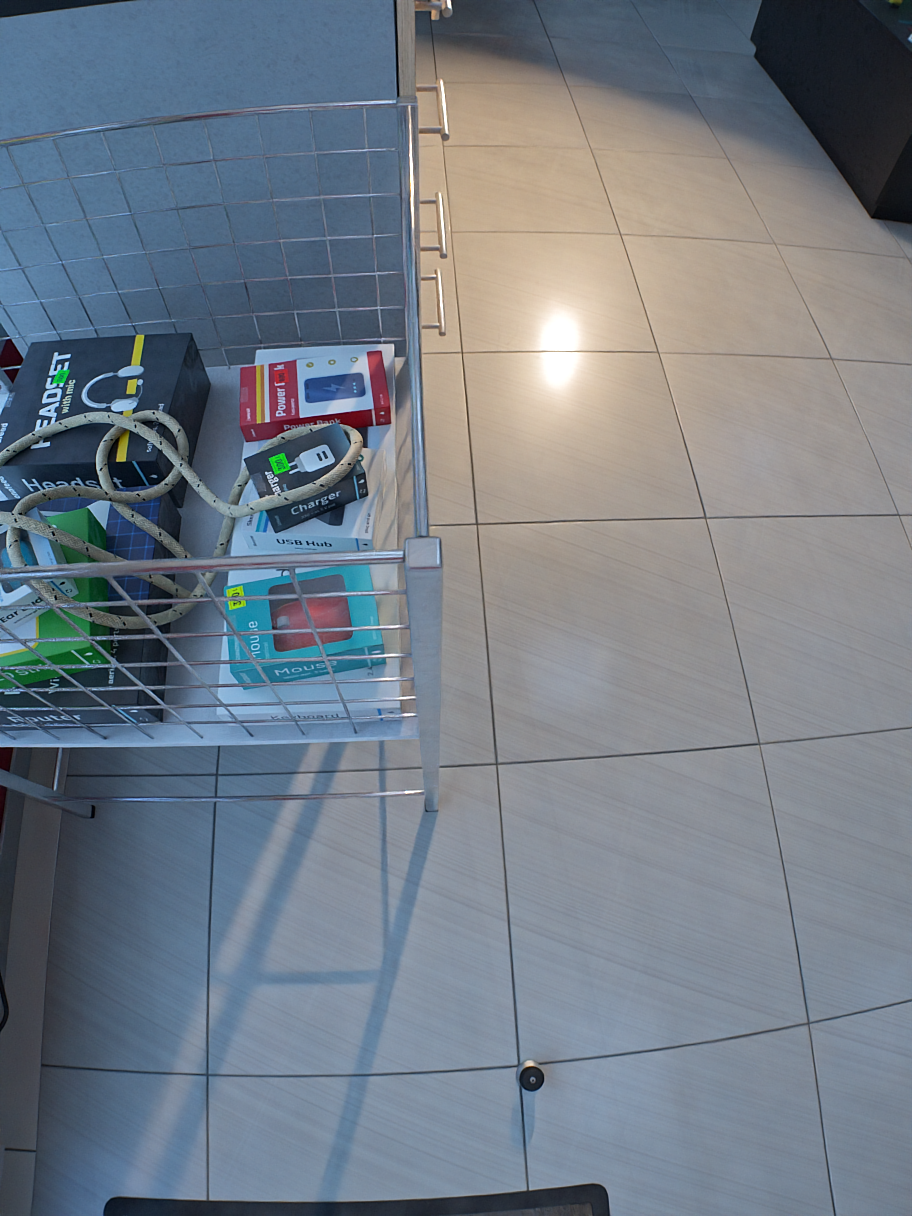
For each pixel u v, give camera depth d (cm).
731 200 183.3
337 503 66.7
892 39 156.3
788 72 210.0
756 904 100.5
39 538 57.2
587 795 108.0
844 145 187.2
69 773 106.7
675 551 128.6
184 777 107.3
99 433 69.4
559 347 151.9
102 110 62.9
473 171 184.0
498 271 163.3
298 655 59.2
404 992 94.3
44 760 107.4
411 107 56.2
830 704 115.7
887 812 106.9
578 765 110.1
